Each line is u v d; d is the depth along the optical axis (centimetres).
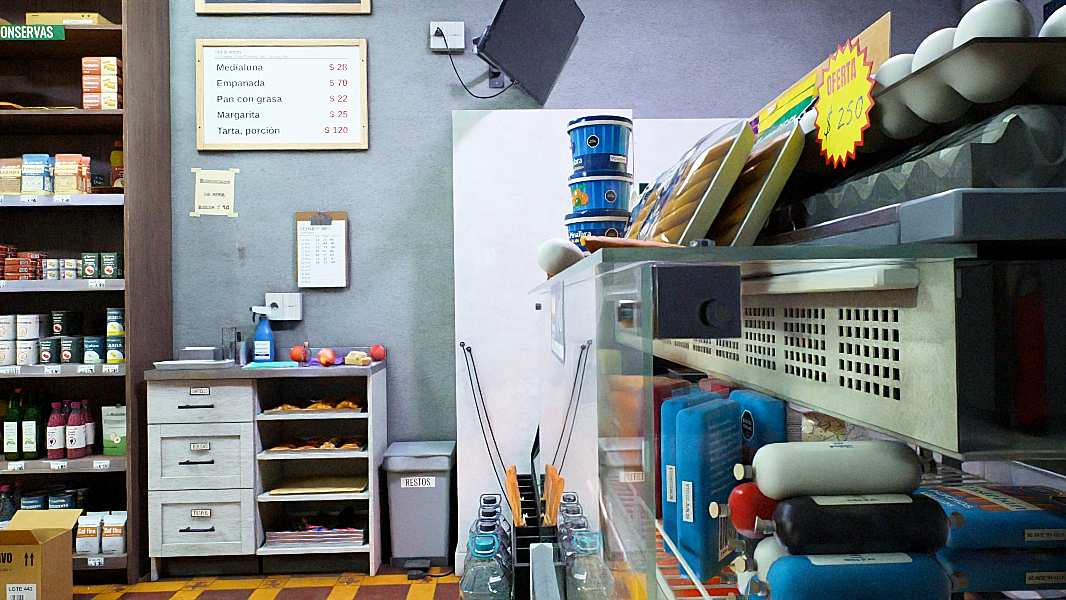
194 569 293.9
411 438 325.5
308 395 322.5
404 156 326.7
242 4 322.4
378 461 302.6
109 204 284.8
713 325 40.9
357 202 325.6
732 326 40.7
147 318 299.2
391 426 325.2
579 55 330.3
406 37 327.3
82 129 310.5
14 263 285.8
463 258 290.8
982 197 39.6
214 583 284.7
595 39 330.6
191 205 322.7
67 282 284.6
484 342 290.8
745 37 333.4
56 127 306.4
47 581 252.9
